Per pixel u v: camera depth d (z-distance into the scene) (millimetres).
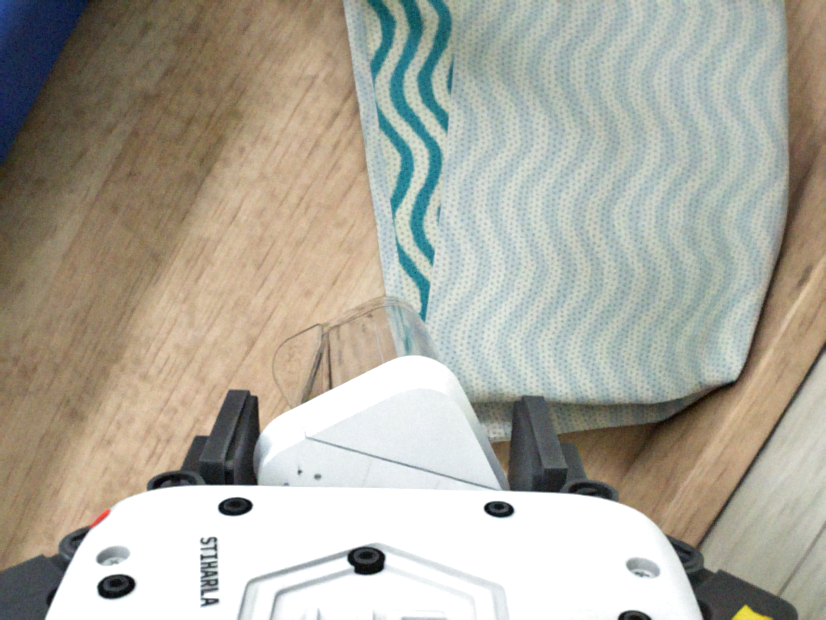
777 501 282
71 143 352
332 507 152
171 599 129
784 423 305
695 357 321
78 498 377
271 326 363
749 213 331
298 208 355
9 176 354
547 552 141
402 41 337
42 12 299
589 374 344
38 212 357
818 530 251
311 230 356
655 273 346
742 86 328
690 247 343
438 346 353
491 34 334
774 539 272
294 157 351
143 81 347
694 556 173
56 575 169
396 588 133
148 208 356
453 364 349
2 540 382
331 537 143
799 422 295
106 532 145
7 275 362
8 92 310
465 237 349
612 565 138
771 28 324
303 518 148
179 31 343
